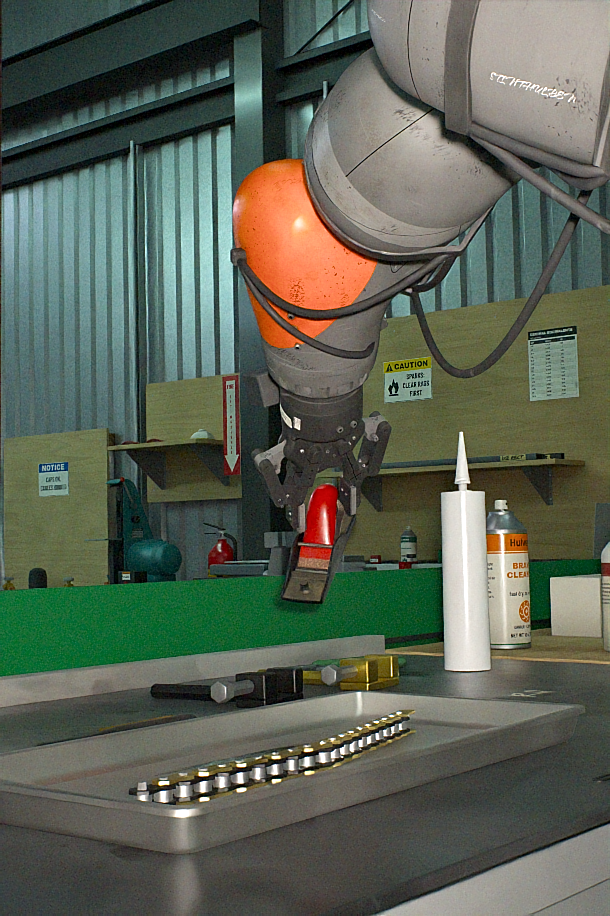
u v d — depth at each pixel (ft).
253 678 3.767
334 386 3.672
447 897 2.117
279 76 20.271
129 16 21.737
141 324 21.999
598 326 16.551
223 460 20.496
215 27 20.503
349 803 2.345
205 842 2.033
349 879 1.861
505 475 17.340
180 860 1.992
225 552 18.920
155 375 22.007
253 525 19.728
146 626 5.099
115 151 22.509
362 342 3.607
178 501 21.551
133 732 2.800
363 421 3.996
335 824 2.221
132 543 20.056
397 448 18.478
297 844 2.081
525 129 2.125
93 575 22.481
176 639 5.220
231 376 19.440
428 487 18.118
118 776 2.647
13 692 3.961
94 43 22.338
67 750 2.648
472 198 2.807
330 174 2.897
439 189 2.770
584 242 16.973
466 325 17.814
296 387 3.713
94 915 1.707
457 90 2.142
